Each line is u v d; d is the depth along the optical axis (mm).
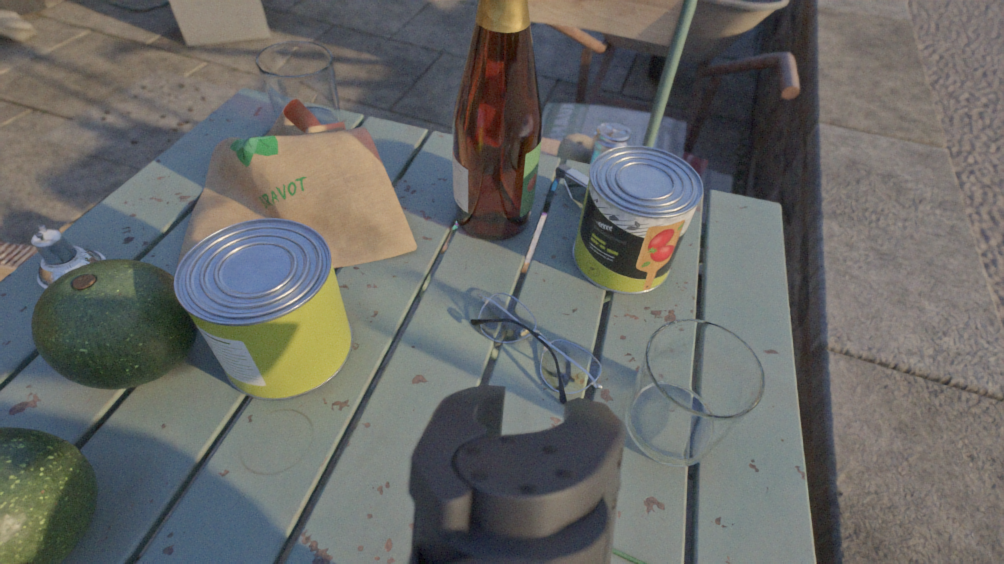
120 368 397
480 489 173
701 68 1757
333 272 420
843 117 1216
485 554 163
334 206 551
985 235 1759
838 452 691
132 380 411
